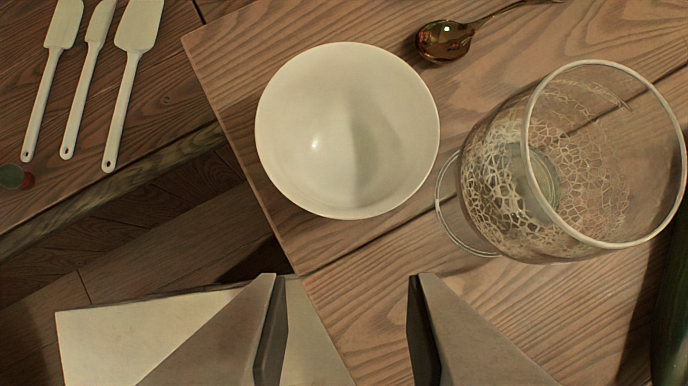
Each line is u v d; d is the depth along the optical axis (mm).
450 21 289
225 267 995
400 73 217
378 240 271
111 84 581
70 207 555
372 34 289
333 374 382
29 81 576
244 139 275
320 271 267
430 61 278
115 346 374
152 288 979
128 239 908
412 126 231
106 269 978
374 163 267
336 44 213
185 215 1006
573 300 272
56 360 940
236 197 1018
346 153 268
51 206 557
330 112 262
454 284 269
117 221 769
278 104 219
